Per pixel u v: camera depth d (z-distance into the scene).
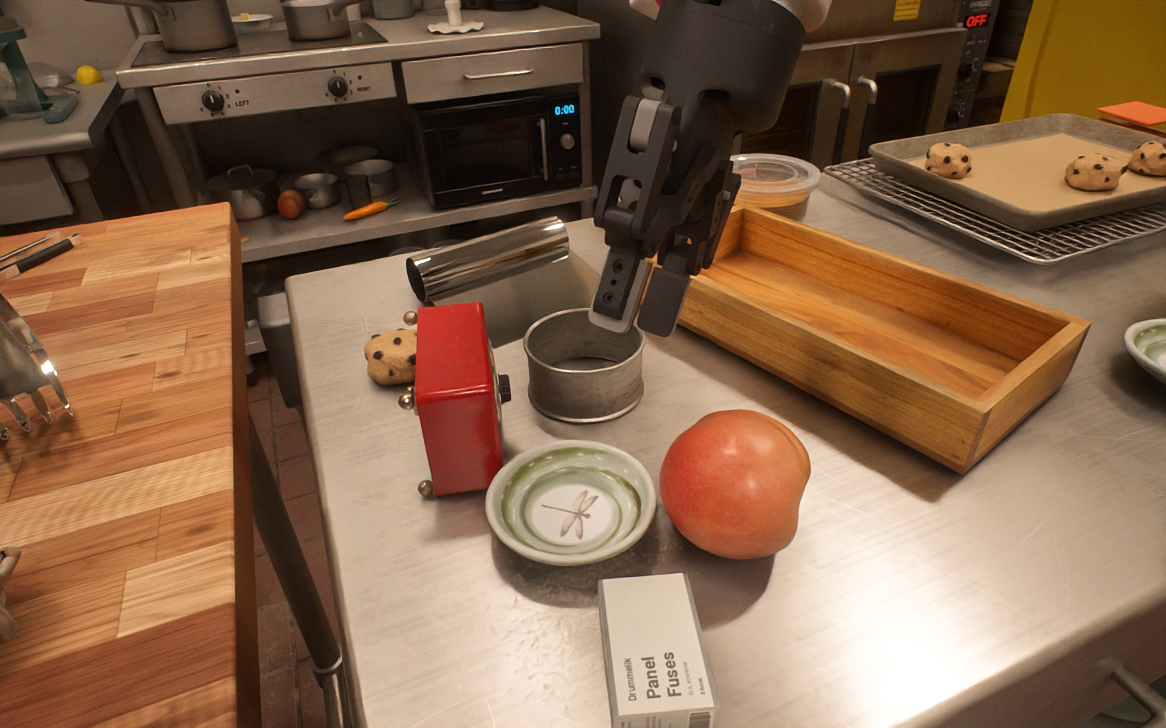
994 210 0.689
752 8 0.321
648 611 0.330
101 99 1.703
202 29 1.704
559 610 0.359
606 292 0.340
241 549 0.404
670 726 0.297
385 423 0.490
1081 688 0.422
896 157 0.845
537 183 2.152
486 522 0.410
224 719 0.305
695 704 0.292
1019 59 1.474
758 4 0.321
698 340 0.569
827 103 1.884
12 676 0.325
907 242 0.712
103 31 2.035
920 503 0.413
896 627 0.345
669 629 0.322
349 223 2.031
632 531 0.376
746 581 0.370
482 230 2.641
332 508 0.423
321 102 1.774
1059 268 0.655
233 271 0.699
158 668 0.327
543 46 1.925
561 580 0.374
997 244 0.656
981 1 1.971
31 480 0.437
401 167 2.440
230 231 0.767
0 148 1.419
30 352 0.523
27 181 1.488
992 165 0.821
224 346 0.563
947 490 0.421
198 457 0.450
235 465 0.451
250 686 0.343
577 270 0.657
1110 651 0.360
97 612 0.353
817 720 0.308
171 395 0.508
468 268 0.628
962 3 1.949
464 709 0.316
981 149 0.871
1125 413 0.477
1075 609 0.350
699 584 0.369
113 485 0.431
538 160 2.115
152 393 0.511
